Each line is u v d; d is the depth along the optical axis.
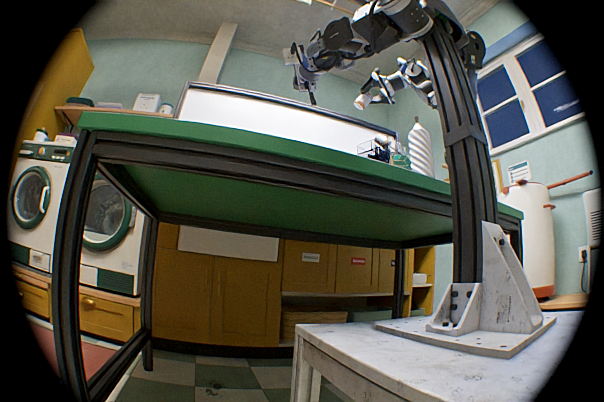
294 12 1.986
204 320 1.300
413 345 0.289
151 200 0.898
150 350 0.928
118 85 1.864
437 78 0.439
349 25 0.374
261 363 1.342
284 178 0.475
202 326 1.288
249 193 0.736
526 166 1.253
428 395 0.146
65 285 0.297
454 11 1.605
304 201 0.782
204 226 1.137
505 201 1.079
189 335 1.250
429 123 2.235
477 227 0.330
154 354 1.128
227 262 1.413
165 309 1.239
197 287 1.332
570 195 0.918
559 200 0.999
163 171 0.586
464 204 0.360
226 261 1.413
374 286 1.715
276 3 1.873
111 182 0.535
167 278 1.280
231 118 1.335
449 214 0.621
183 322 1.261
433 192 0.606
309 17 2.043
